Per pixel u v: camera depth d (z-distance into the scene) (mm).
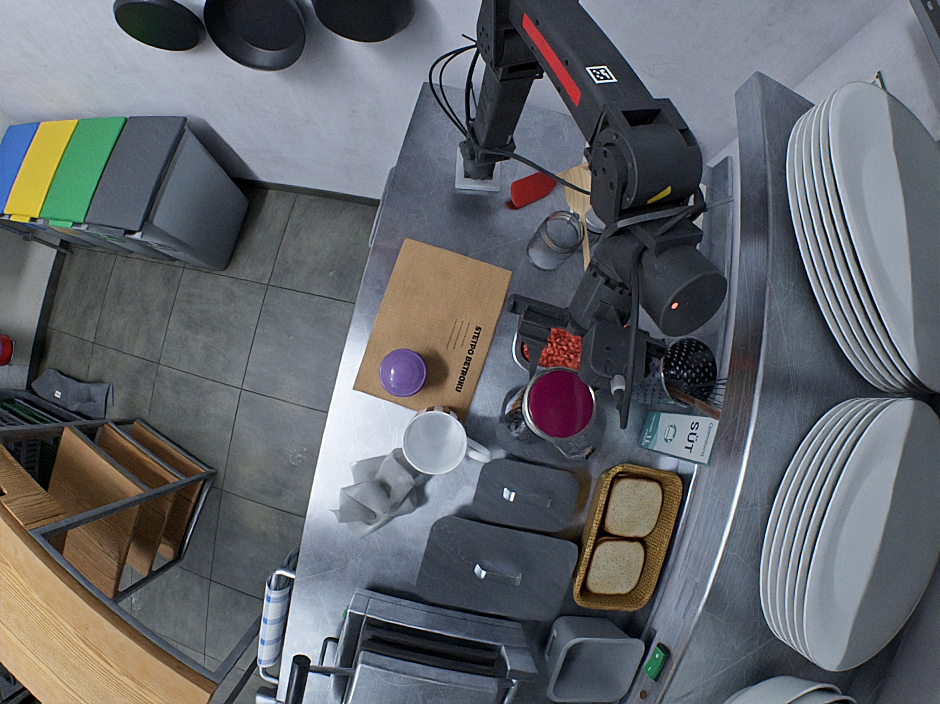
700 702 227
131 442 1347
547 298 740
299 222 1639
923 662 163
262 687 722
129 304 1622
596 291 334
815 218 207
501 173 754
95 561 1088
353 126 1078
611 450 724
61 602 588
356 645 602
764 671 227
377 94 910
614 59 256
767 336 244
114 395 1597
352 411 728
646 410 728
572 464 622
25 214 1014
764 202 256
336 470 722
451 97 765
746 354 262
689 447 558
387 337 731
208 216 1366
